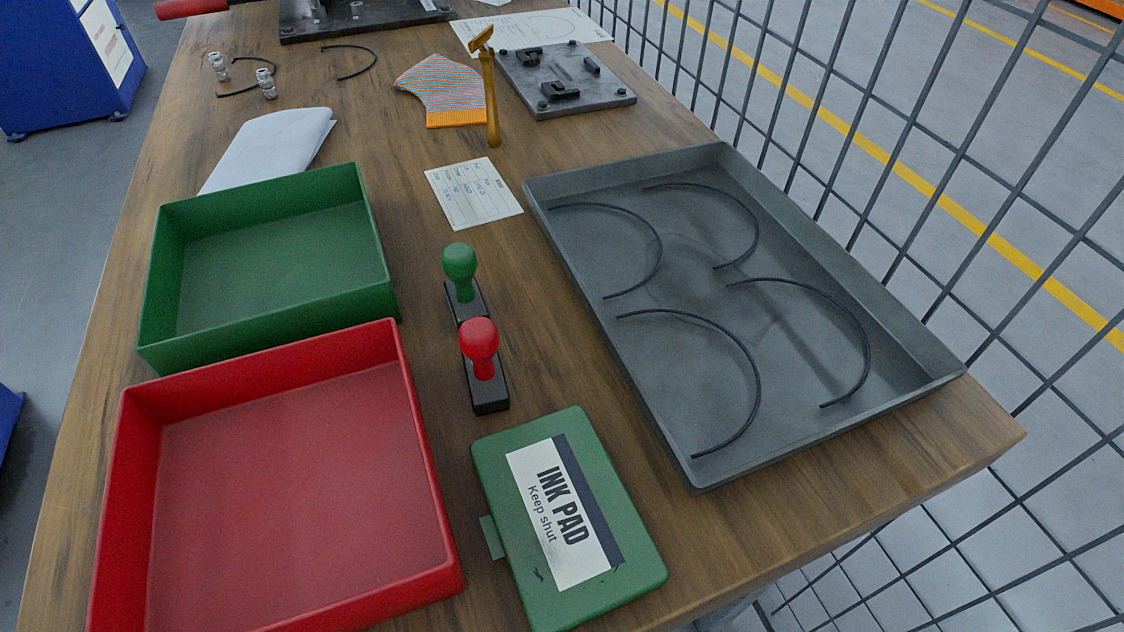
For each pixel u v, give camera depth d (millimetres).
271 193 444
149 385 298
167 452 311
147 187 503
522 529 277
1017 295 1555
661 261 435
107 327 381
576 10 847
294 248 439
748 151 2068
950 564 1021
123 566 245
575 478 296
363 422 330
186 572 265
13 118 2020
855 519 297
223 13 837
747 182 509
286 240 446
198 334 324
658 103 633
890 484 311
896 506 303
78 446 315
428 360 369
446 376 360
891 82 2565
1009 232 1767
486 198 495
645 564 265
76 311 1434
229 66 694
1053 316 1497
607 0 3248
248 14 832
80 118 2126
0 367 1293
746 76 2541
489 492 290
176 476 301
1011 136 2242
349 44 736
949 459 323
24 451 1136
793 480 313
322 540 280
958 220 1805
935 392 357
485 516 285
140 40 2798
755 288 422
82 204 1773
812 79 2546
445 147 557
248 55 718
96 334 376
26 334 1371
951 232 1757
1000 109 2421
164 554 270
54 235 1658
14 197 1800
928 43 2968
